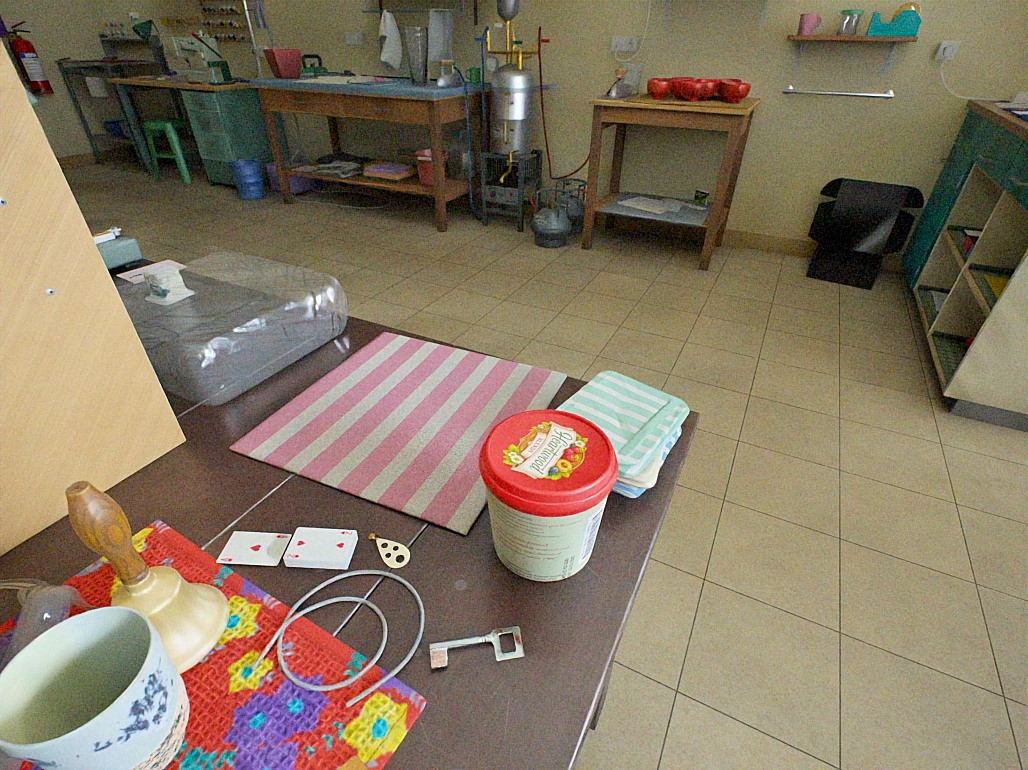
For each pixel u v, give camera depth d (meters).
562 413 0.461
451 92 3.093
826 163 2.857
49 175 0.425
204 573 0.452
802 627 1.186
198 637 0.391
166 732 0.310
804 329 2.376
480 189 3.908
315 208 3.893
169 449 0.584
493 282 2.786
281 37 4.028
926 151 2.643
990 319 1.652
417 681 0.381
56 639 0.307
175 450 0.586
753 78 2.815
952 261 2.427
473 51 3.418
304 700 0.367
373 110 3.226
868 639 1.164
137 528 0.495
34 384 0.454
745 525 1.430
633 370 2.077
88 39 4.782
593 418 0.563
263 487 0.541
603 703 1.023
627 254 3.151
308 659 0.391
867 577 1.297
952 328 2.105
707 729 1.011
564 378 0.707
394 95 3.075
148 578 0.369
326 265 2.964
